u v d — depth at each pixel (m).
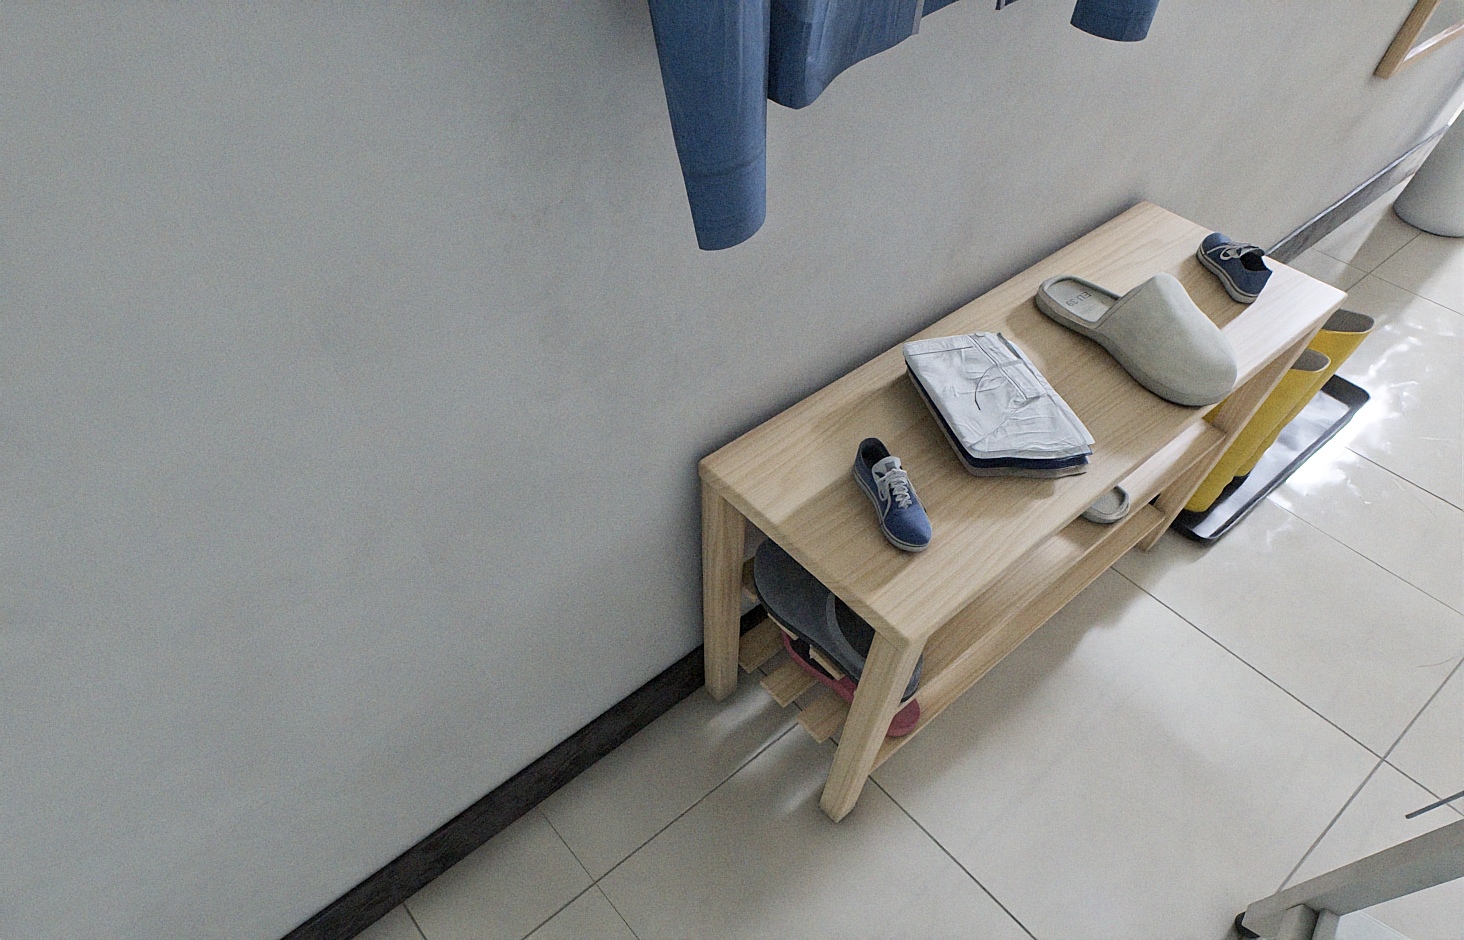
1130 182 1.000
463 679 0.770
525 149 0.457
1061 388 0.827
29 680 0.475
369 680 0.679
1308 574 1.283
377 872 0.907
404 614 0.653
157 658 0.523
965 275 0.884
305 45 0.359
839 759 0.912
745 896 0.995
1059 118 0.799
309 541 0.541
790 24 0.401
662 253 0.577
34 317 0.361
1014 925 0.978
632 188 0.522
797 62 0.412
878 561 0.698
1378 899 0.787
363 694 0.686
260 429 0.465
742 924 0.977
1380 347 1.603
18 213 0.334
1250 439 1.164
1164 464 1.052
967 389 0.772
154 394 0.414
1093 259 0.957
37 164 0.328
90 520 0.436
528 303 0.529
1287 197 1.468
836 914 0.984
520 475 0.634
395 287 0.461
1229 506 1.358
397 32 0.379
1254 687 1.167
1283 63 1.064
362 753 0.742
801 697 1.151
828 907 0.989
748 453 0.769
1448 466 1.420
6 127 0.315
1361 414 1.494
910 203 0.730
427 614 0.672
